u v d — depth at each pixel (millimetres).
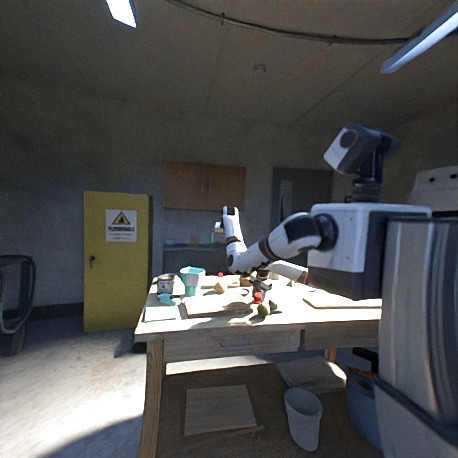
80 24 1948
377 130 739
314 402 1321
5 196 2804
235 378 1636
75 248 2973
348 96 2630
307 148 3504
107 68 2340
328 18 1720
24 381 2059
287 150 3442
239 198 3047
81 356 2253
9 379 2111
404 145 3396
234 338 1029
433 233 567
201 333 965
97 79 2543
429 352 590
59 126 2838
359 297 656
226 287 1347
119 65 2270
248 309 1116
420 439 616
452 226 587
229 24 1730
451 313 611
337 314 1155
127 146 2994
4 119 2761
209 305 1136
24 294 2340
